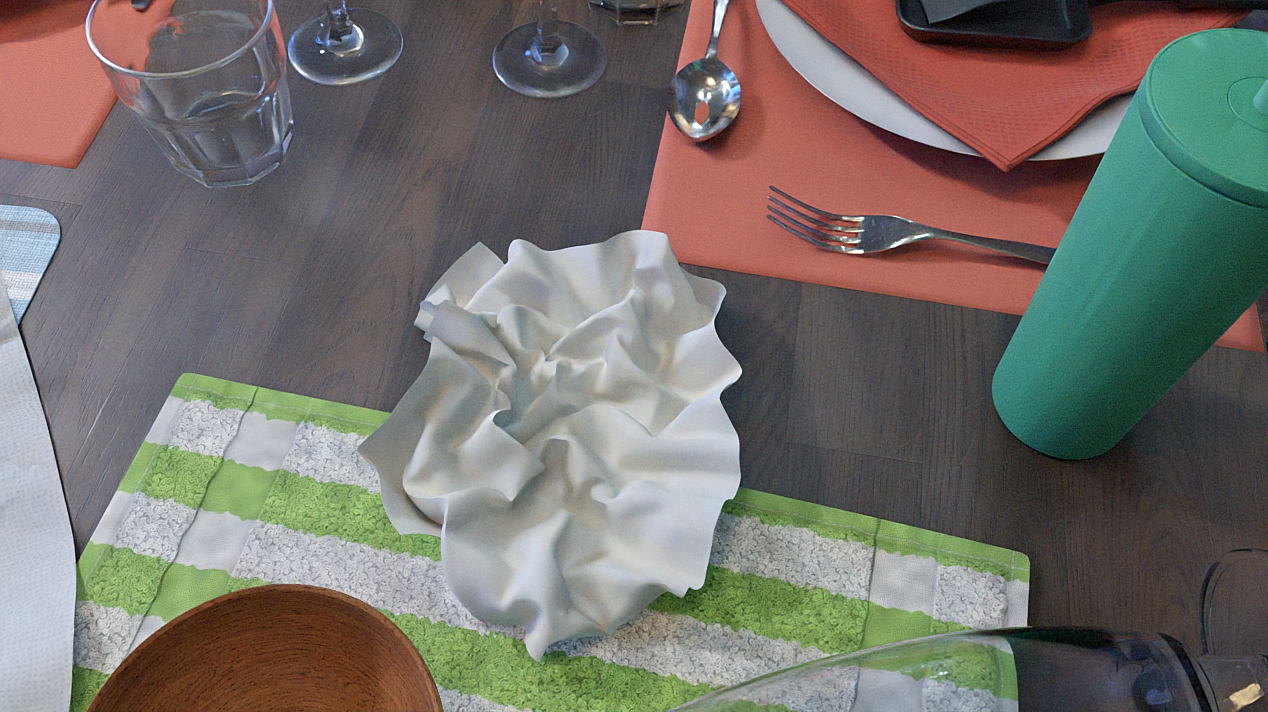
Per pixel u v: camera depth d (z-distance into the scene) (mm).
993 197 546
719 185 547
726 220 534
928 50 589
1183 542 444
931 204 543
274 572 425
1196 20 586
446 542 402
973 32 577
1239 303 359
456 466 432
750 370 486
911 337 498
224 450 454
